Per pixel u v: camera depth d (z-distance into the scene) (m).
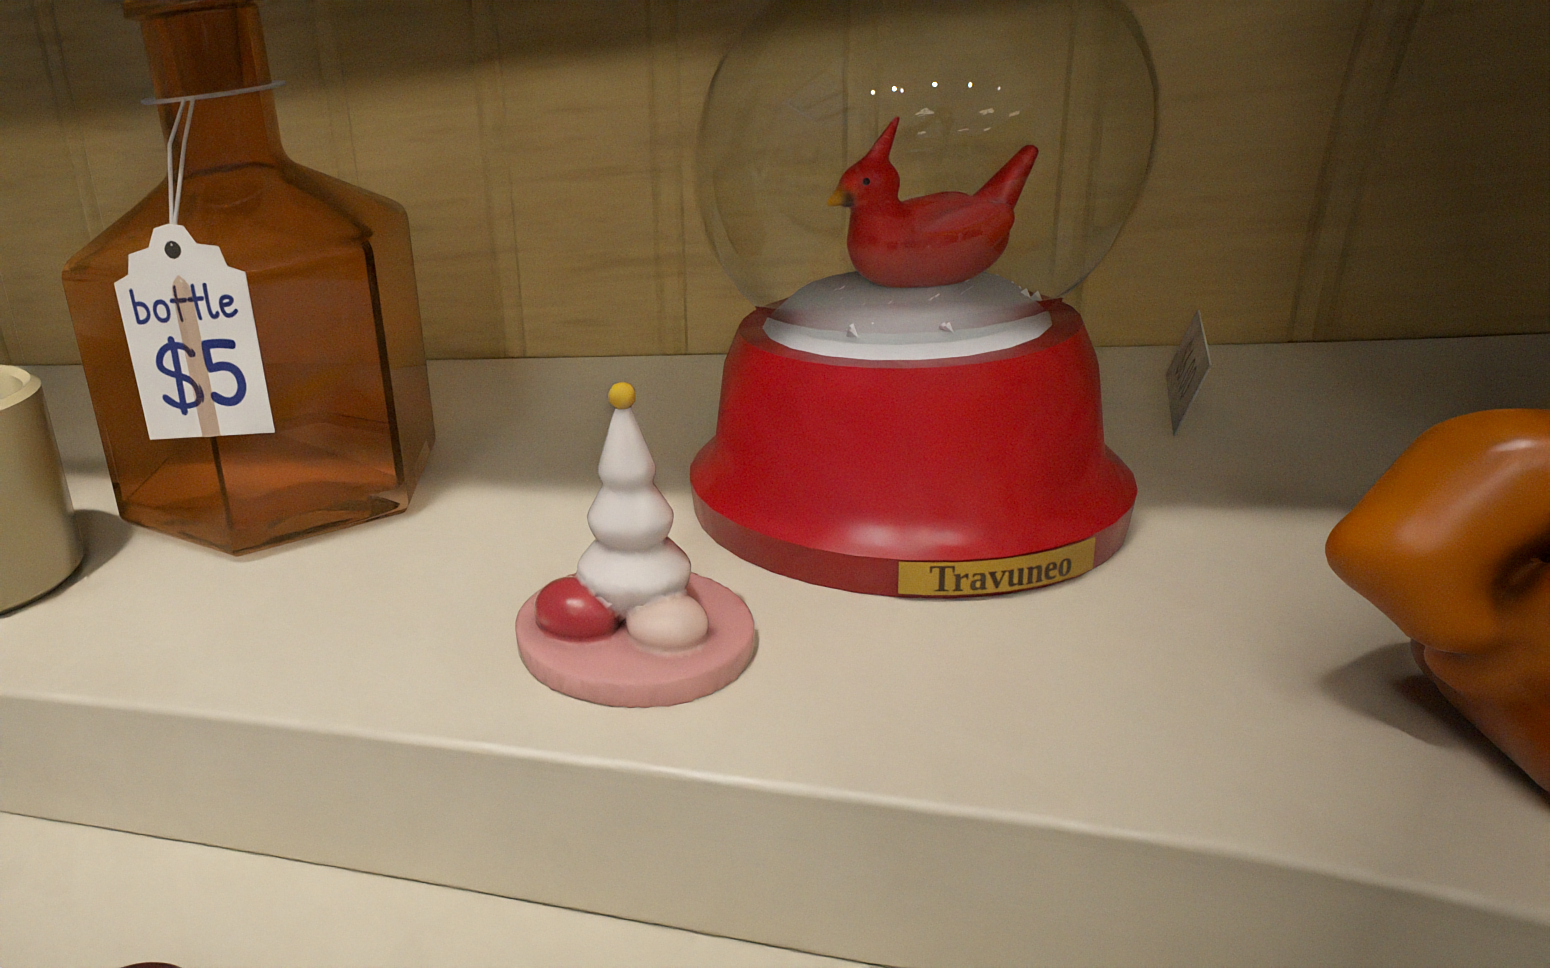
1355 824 0.142
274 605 0.227
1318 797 0.146
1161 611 0.187
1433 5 0.262
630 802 0.169
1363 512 0.147
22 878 0.206
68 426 0.359
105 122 0.389
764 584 0.210
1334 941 0.140
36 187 0.409
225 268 0.222
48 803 0.218
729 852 0.166
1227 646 0.176
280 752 0.191
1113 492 0.204
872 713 0.171
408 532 0.251
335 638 0.212
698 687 0.179
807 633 0.193
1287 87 0.273
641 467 0.184
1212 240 0.288
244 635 0.217
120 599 0.239
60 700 0.206
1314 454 0.232
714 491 0.227
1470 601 0.142
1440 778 0.149
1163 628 0.182
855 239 0.212
